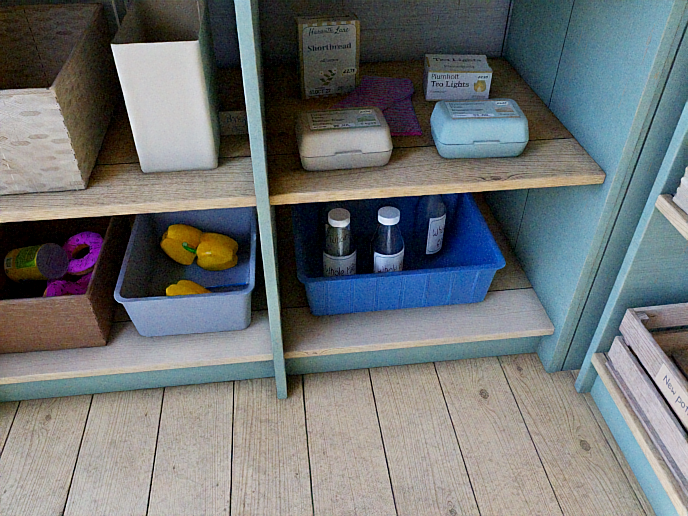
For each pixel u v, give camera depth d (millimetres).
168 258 1387
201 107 918
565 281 1164
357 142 959
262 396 1232
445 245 1431
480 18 1330
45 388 1206
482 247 1288
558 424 1183
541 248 1262
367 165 990
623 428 1124
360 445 1144
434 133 1036
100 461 1115
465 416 1197
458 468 1108
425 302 1250
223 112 1067
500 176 979
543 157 1027
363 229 1461
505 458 1124
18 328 1125
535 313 1258
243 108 1168
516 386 1256
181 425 1177
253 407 1211
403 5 1291
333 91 1204
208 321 1181
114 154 1027
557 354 1245
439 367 1294
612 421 1162
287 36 1303
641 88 877
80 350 1171
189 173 980
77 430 1167
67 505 1048
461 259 1390
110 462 1113
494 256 1225
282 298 1289
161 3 1024
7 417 1189
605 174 988
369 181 965
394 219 1174
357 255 1399
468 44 1365
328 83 1191
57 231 1390
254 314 1251
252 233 1270
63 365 1142
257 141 848
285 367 1256
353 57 1169
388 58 1362
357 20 1125
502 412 1205
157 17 1038
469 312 1259
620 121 937
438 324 1231
